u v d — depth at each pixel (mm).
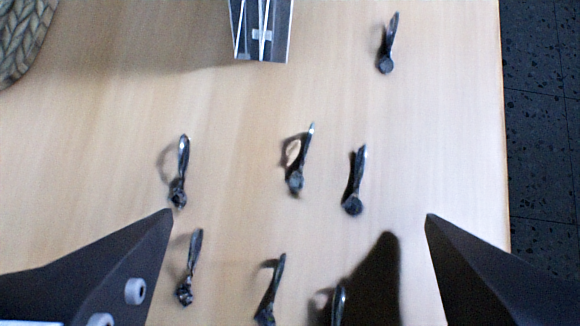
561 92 1261
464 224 146
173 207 140
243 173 145
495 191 151
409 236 143
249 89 156
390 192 148
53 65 152
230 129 150
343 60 163
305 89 158
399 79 163
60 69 152
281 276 124
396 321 134
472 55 169
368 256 140
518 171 1165
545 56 1299
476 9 177
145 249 109
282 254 134
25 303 77
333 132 153
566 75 1283
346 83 160
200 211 140
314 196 145
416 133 156
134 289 97
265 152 148
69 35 157
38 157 141
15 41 150
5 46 149
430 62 166
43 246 132
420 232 144
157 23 161
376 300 136
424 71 165
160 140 147
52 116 146
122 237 108
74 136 144
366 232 142
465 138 157
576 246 1110
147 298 111
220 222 139
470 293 96
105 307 87
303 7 169
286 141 150
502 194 151
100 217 136
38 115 146
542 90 1258
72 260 94
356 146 152
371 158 151
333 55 163
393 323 134
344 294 123
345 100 158
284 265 125
